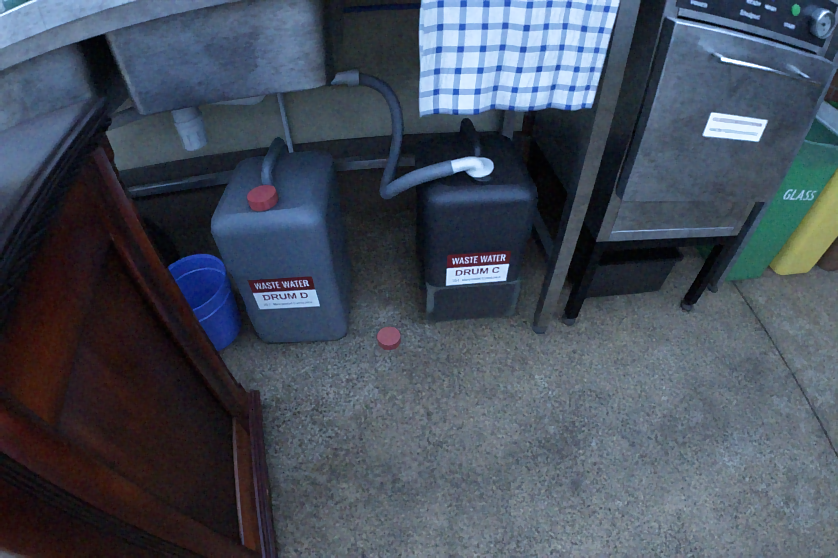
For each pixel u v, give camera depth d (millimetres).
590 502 815
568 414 959
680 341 1098
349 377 1026
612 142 789
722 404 957
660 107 643
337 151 1289
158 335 542
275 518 787
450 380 1024
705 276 1066
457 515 805
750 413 933
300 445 902
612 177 809
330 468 868
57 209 315
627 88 700
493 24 477
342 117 1218
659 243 944
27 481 218
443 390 1006
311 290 949
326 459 883
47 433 258
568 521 790
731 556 701
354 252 1328
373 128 1259
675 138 691
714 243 967
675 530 757
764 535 719
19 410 232
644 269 1132
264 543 703
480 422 949
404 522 795
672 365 1045
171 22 509
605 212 858
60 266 323
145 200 1296
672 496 809
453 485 849
